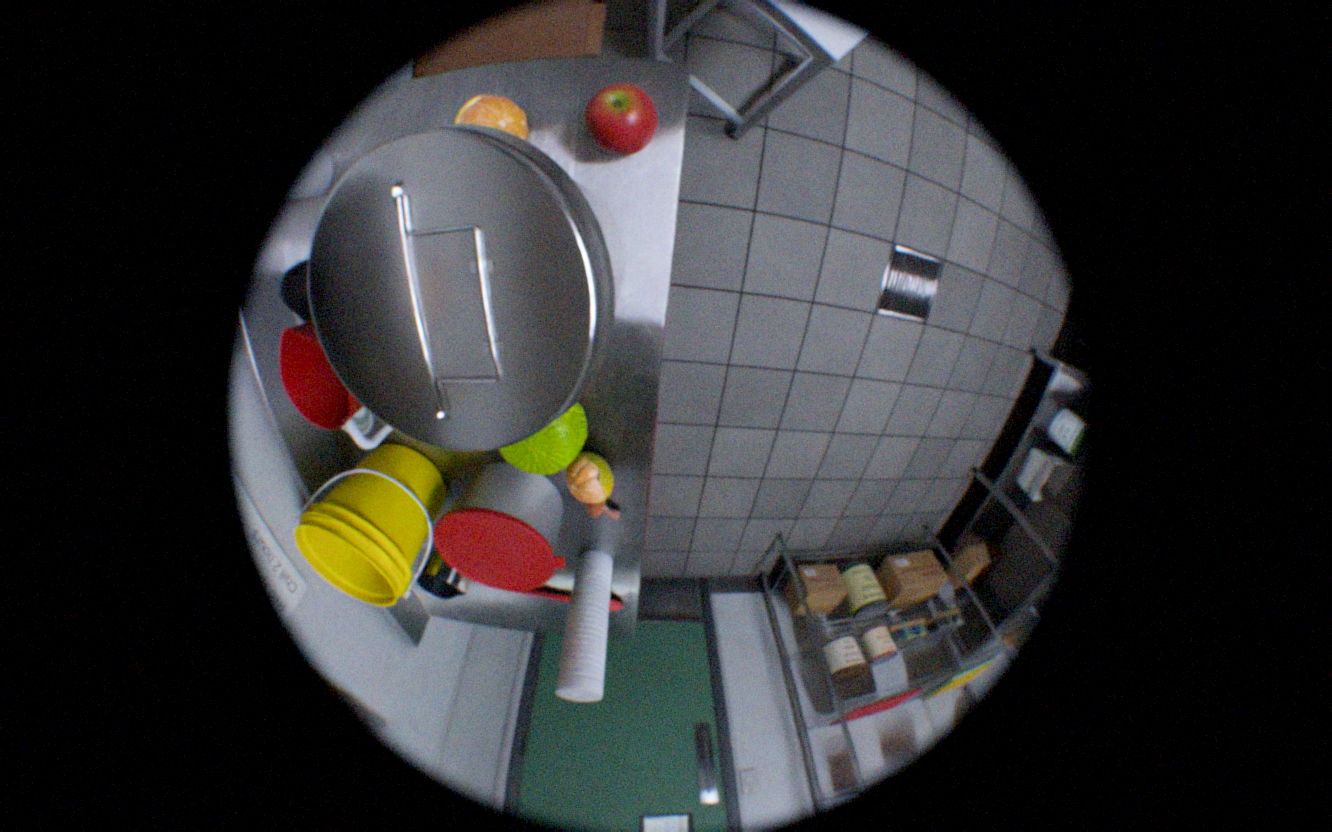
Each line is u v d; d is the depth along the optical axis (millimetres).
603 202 335
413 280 159
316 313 161
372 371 183
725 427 1558
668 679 1555
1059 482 1386
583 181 323
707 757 1169
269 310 308
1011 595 1696
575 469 451
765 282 1238
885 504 1890
